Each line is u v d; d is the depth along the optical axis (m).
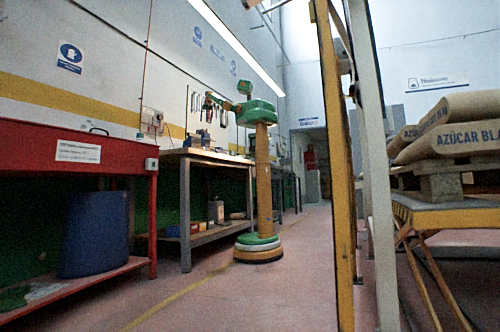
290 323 0.948
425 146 0.822
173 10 2.619
